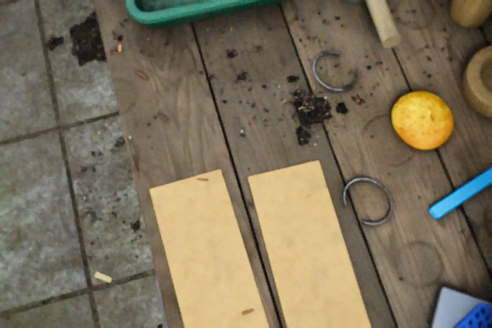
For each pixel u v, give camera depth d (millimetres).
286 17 886
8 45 1893
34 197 1707
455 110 826
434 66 852
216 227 770
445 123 786
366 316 726
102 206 1693
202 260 754
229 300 736
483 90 801
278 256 754
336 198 783
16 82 1844
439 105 792
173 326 727
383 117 824
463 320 693
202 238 764
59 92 1829
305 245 759
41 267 1634
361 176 793
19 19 1928
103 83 1838
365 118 824
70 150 1758
